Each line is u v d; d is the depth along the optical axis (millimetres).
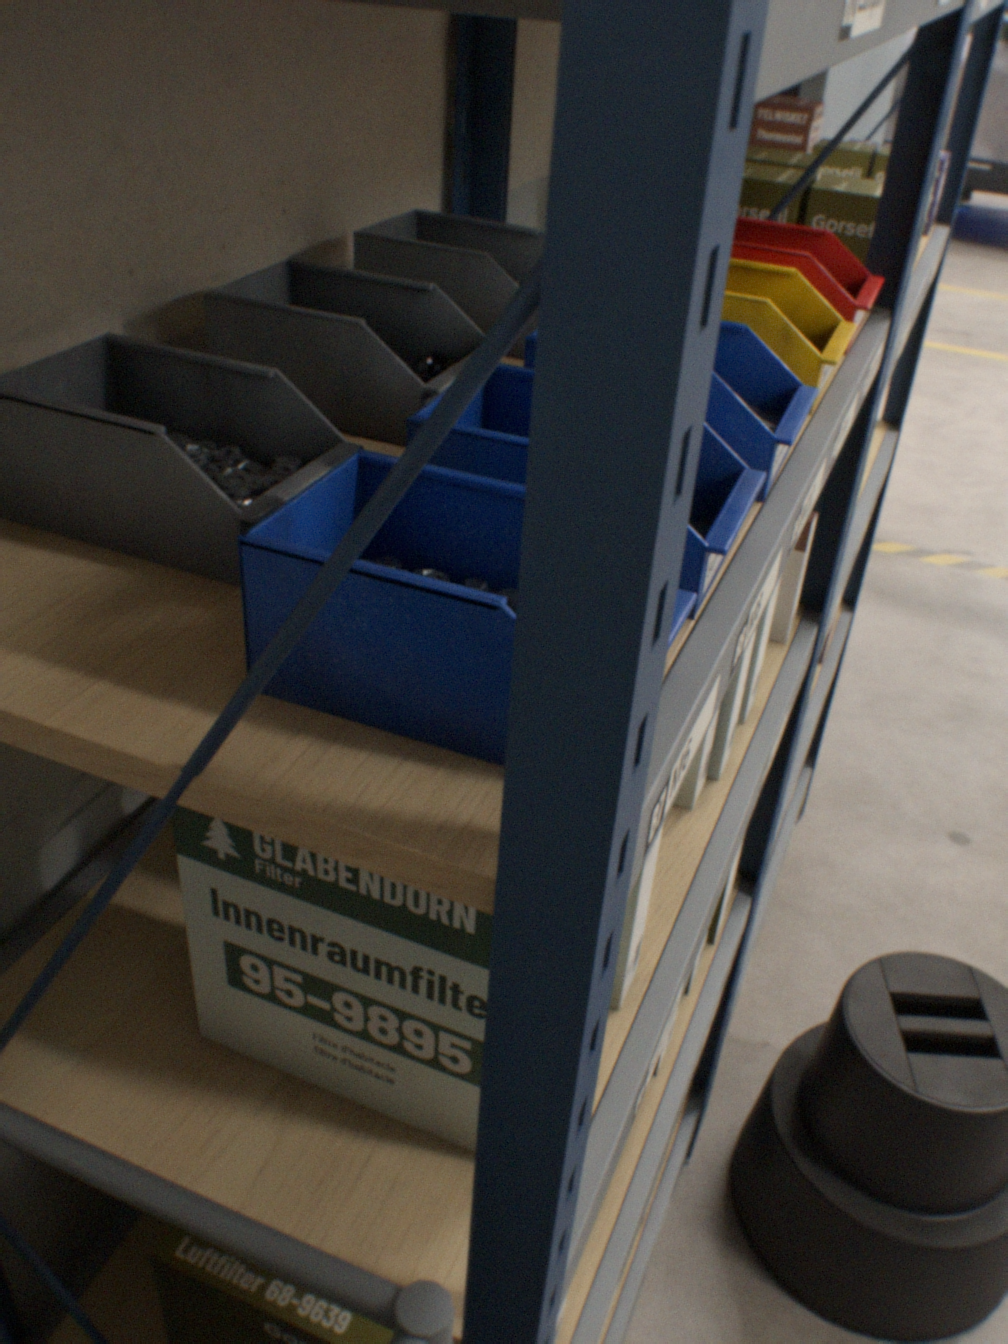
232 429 670
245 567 479
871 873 2330
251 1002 714
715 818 971
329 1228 653
